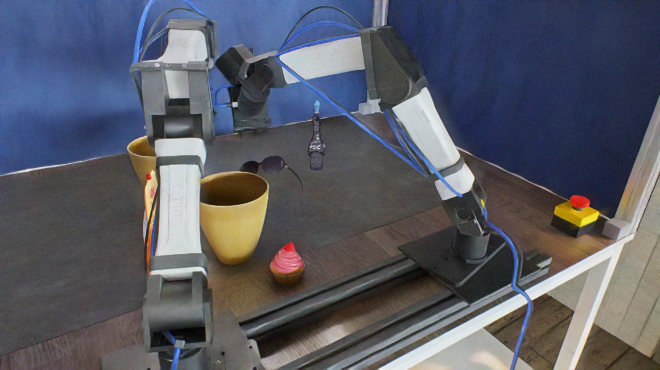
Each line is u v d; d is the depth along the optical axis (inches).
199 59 30.15
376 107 71.20
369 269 33.79
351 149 57.87
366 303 32.82
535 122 49.31
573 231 41.22
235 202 37.97
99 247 37.73
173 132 25.85
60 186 46.82
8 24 44.03
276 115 63.79
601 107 42.73
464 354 57.99
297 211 43.87
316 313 30.88
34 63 46.29
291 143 59.01
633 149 41.37
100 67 49.70
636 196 40.20
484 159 56.03
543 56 46.71
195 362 22.86
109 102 51.57
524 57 48.63
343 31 64.10
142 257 36.71
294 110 65.52
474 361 57.04
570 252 39.29
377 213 44.00
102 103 51.28
